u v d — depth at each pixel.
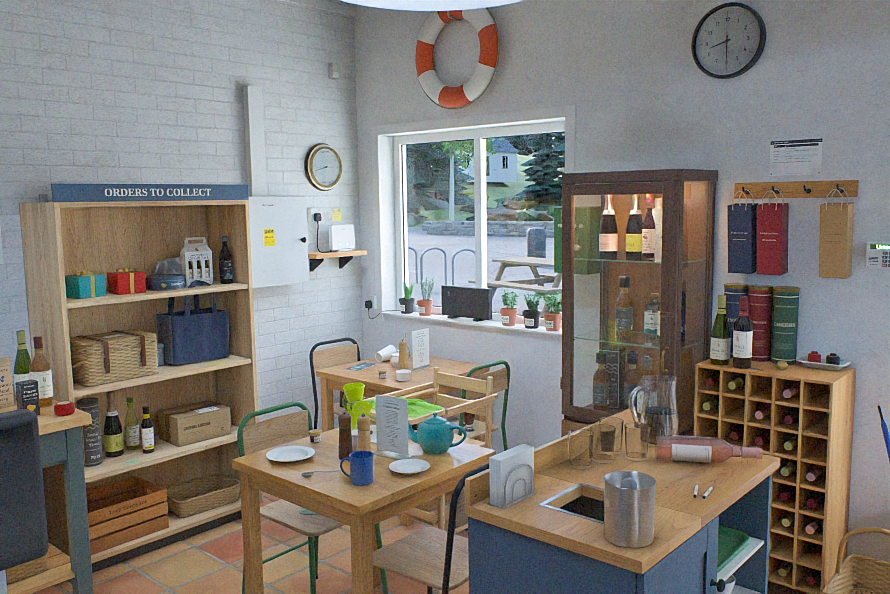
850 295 3.212
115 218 3.891
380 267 5.052
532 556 1.892
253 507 2.886
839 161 3.188
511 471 1.991
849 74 3.130
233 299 4.184
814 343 3.325
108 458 3.775
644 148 3.752
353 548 2.487
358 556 2.474
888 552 3.217
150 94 4.003
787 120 3.305
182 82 4.131
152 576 3.538
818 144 3.229
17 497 0.845
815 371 3.175
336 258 5.020
